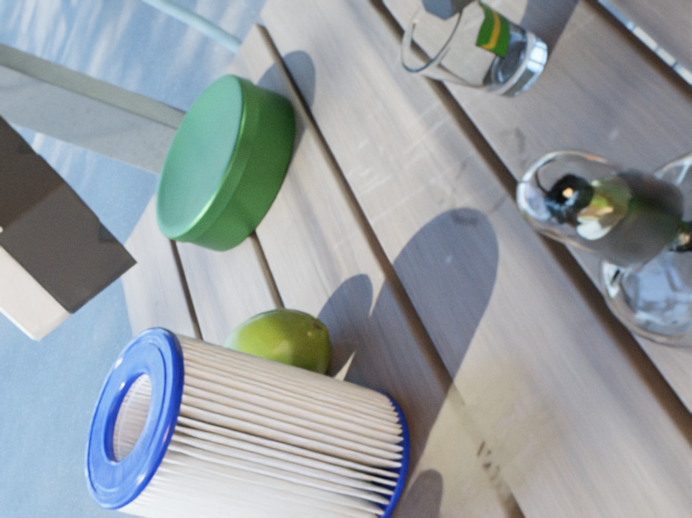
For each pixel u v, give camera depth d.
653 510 0.470
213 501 0.595
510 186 0.620
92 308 3.547
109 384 0.649
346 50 0.821
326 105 0.826
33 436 3.733
